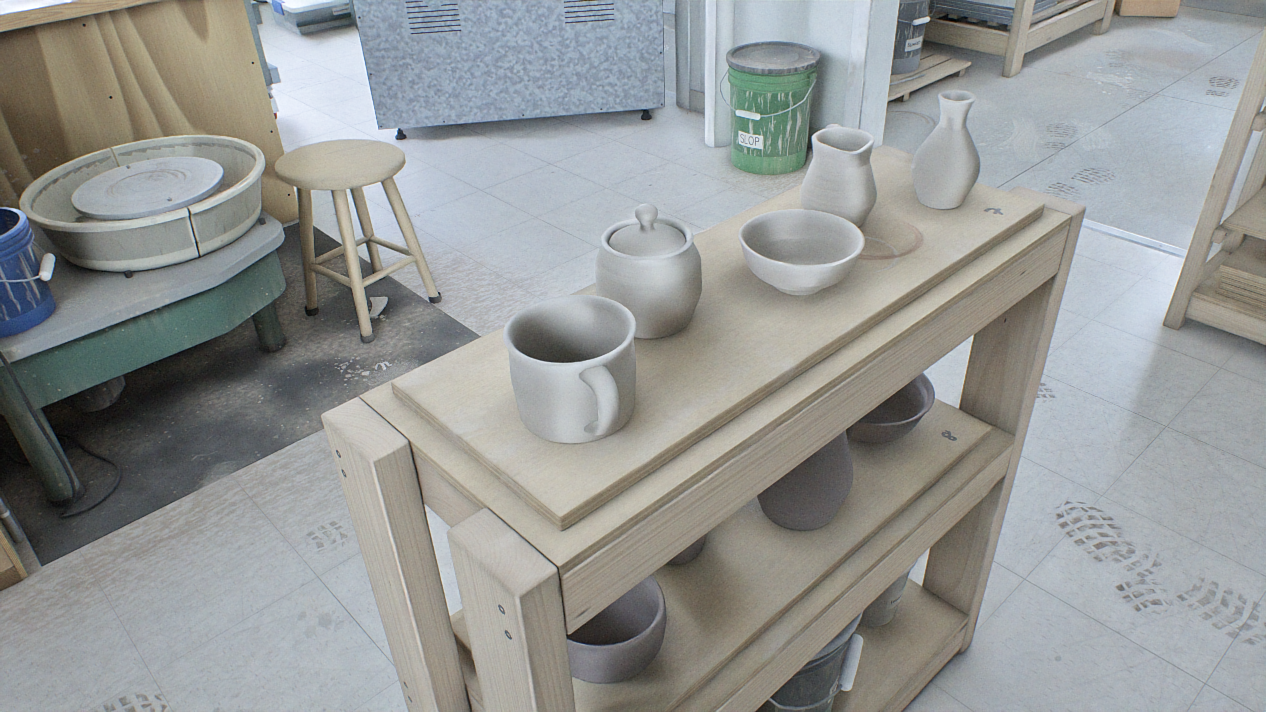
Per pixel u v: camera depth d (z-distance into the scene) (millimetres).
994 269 968
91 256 1855
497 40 3335
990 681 1473
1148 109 3522
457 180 3203
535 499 682
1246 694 1437
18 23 2191
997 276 980
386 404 809
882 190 1099
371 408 807
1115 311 2358
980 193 1082
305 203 2289
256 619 1632
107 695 1512
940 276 940
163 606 1665
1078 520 1755
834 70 3120
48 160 2436
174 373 2265
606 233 841
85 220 2081
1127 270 2527
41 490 1924
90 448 2034
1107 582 1631
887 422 1239
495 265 2683
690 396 776
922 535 1146
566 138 3494
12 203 2419
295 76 4265
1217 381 2100
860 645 1271
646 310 820
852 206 988
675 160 3279
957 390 2108
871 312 875
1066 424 1994
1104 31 4353
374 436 773
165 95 2569
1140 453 1908
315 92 4061
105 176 2034
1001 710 1430
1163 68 3910
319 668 1541
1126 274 2509
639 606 975
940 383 2132
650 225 821
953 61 3933
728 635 974
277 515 1849
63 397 1786
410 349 2315
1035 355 1174
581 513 679
